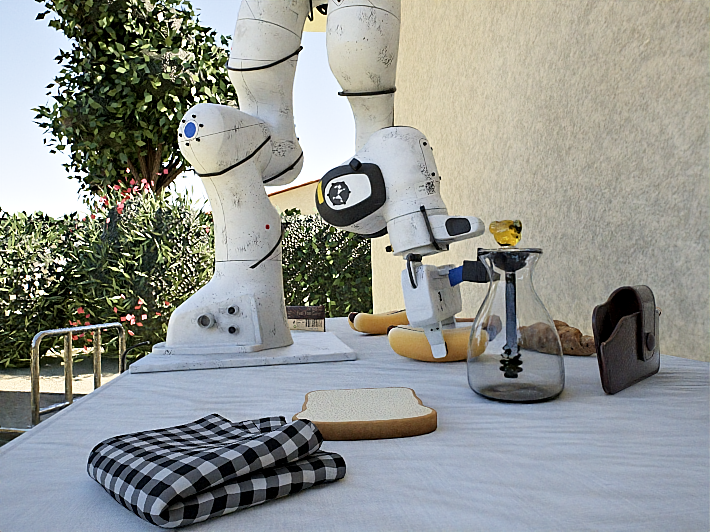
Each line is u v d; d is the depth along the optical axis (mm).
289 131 872
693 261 706
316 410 403
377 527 236
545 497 263
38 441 388
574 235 992
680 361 643
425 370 636
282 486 266
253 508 261
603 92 892
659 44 758
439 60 1798
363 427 365
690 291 712
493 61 1346
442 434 374
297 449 279
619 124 852
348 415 385
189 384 593
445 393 506
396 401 424
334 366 686
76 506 270
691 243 708
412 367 660
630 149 827
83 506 269
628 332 489
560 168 1036
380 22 704
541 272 1123
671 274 746
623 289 509
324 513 252
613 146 869
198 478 245
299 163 923
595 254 927
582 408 434
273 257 830
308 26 3678
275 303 824
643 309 503
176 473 246
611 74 869
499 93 1314
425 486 281
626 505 251
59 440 388
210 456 259
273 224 834
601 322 481
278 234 847
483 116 1422
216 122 747
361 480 293
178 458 261
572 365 639
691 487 269
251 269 806
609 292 890
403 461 321
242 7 810
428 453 334
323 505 261
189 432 327
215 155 757
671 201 743
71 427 424
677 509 245
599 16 898
